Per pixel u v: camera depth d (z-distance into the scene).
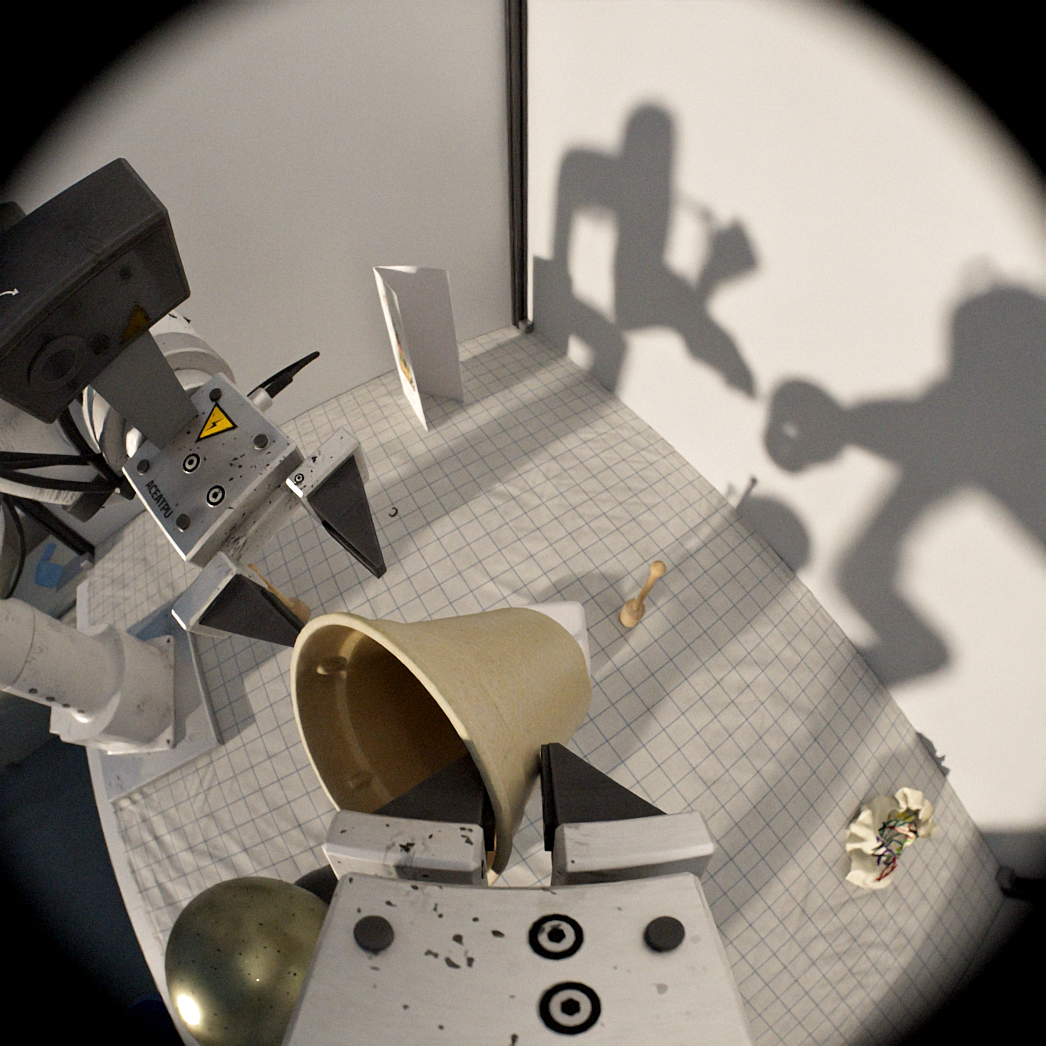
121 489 0.137
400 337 0.421
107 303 0.066
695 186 0.274
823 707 0.341
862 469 0.289
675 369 0.437
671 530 0.449
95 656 0.251
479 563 0.430
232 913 0.120
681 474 0.490
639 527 0.451
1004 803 0.203
